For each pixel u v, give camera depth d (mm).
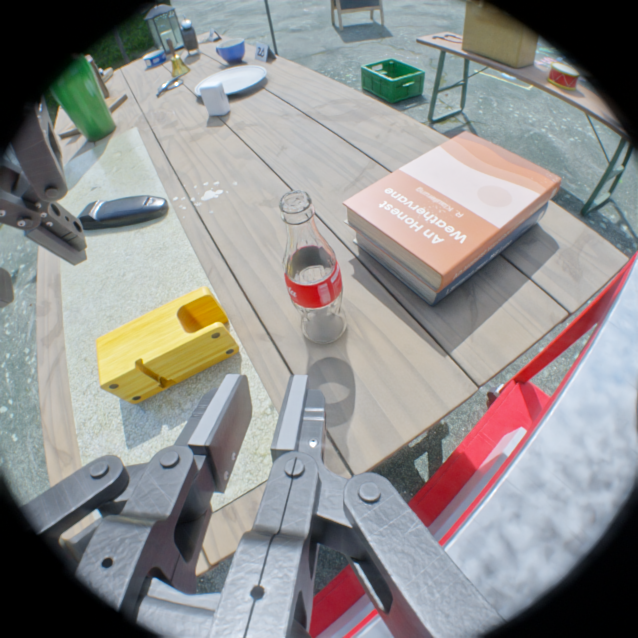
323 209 460
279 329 360
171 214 500
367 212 346
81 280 448
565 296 336
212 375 338
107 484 70
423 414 291
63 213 131
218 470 90
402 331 340
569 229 387
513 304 340
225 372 338
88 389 347
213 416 95
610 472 253
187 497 78
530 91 2076
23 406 1180
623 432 270
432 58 2539
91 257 473
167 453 78
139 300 409
